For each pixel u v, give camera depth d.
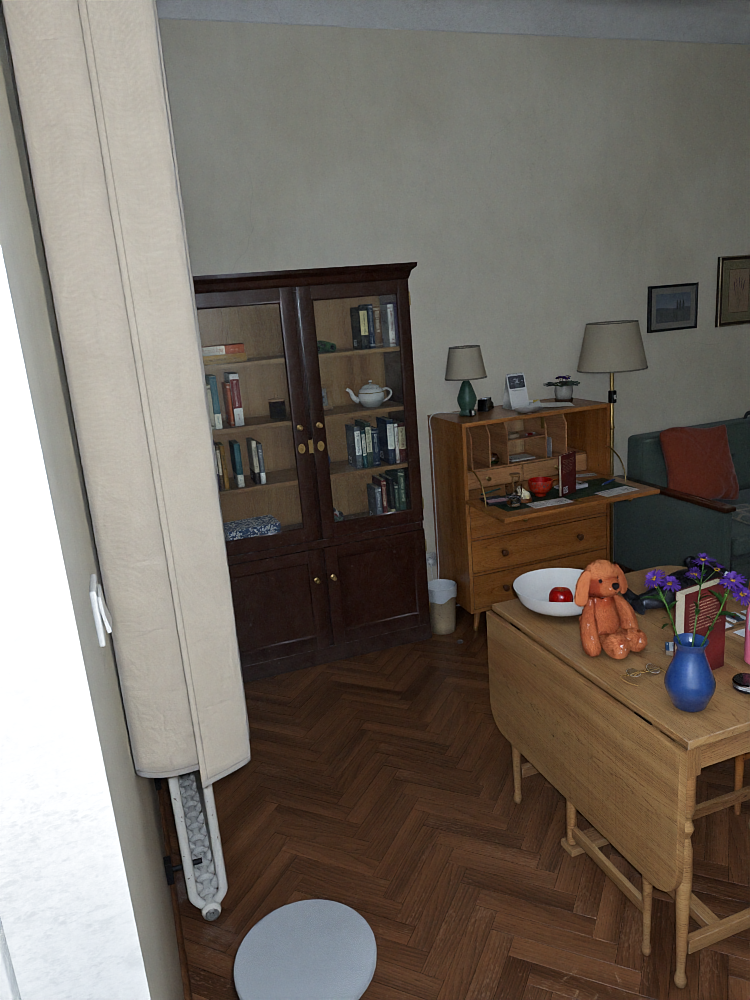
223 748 1.342
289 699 3.448
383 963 2.025
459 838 2.471
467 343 4.061
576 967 1.966
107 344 1.171
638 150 4.170
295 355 3.362
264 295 3.258
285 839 2.532
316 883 2.327
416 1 3.550
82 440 1.213
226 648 1.322
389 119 3.657
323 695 3.458
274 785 2.828
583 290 4.241
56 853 0.807
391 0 3.510
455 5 3.621
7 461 0.707
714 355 4.666
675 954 1.980
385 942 2.091
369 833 2.529
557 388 4.050
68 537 0.847
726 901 2.135
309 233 3.642
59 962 0.836
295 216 3.601
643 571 2.637
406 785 2.764
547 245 4.101
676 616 1.867
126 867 0.865
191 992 1.986
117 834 0.827
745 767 2.709
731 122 4.342
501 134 3.872
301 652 3.693
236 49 3.355
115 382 1.187
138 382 1.160
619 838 1.924
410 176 3.754
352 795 2.733
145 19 1.086
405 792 2.725
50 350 1.078
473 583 3.887
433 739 3.040
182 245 1.171
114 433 1.205
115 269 1.152
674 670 1.746
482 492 3.896
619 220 4.224
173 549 1.232
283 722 3.258
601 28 3.927
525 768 2.588
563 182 4.053
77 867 0.819
